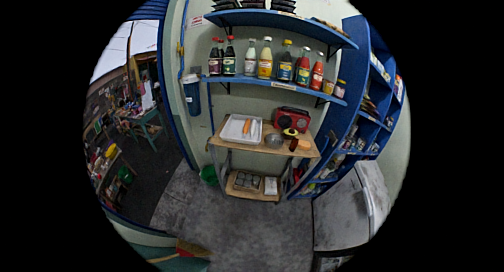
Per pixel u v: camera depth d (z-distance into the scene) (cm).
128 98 314.5
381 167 36.9
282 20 27.2
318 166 65.7
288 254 47.9
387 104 21.8
